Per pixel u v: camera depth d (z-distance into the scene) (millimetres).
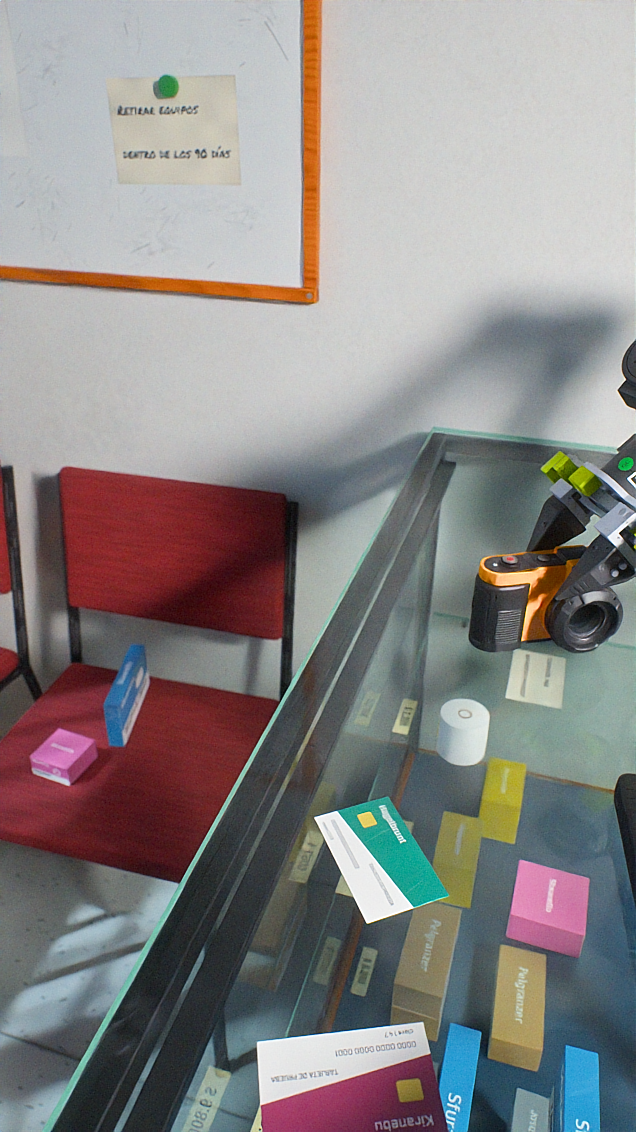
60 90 1137
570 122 985
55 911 1574
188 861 1120
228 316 1233
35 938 1523
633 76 945
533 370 1136
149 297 1257
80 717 1376
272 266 1165
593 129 981
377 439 1255
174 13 1048
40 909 1577
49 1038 1362
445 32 980
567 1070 612
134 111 1120
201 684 1615
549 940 785
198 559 1358
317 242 1128
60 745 1265
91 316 1302
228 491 1302
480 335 1135
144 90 1103
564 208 1030
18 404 1427
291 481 1336
